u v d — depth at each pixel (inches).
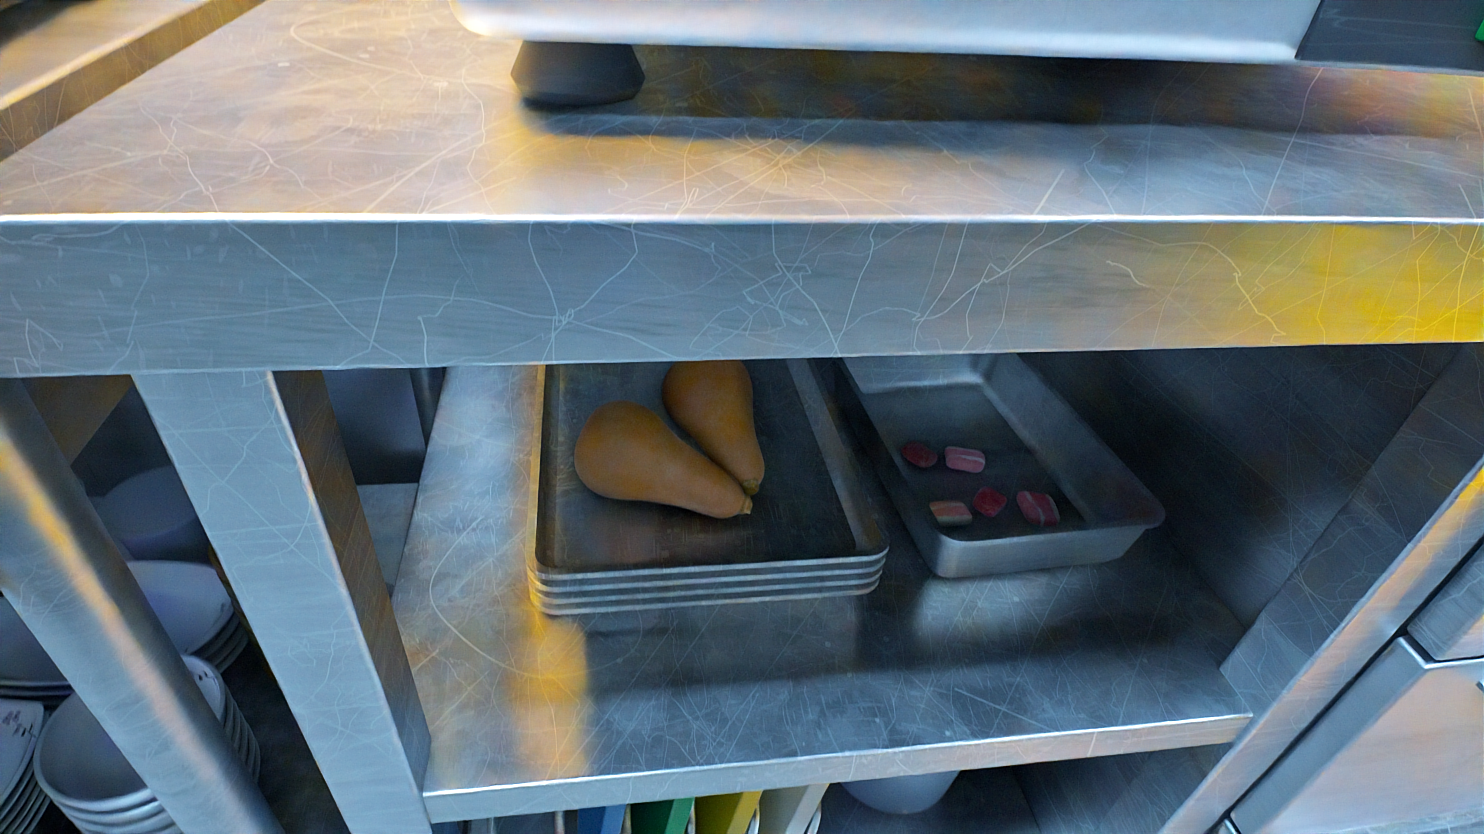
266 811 16.61
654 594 18.80
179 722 13.53
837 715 17.70
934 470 24.73
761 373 26.32
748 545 19.94
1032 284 7.93
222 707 24.99
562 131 8.68
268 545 10.79
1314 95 12.21
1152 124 10.27
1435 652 15.85
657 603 19.04
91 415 13.64
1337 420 17.75
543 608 18.75
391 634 13.90
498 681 17.88
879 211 7.34
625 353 7.79
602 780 16.24
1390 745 18.11
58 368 7.08
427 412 37.48
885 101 10.43
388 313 7.19
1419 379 15.90
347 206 6.74
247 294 6.89
